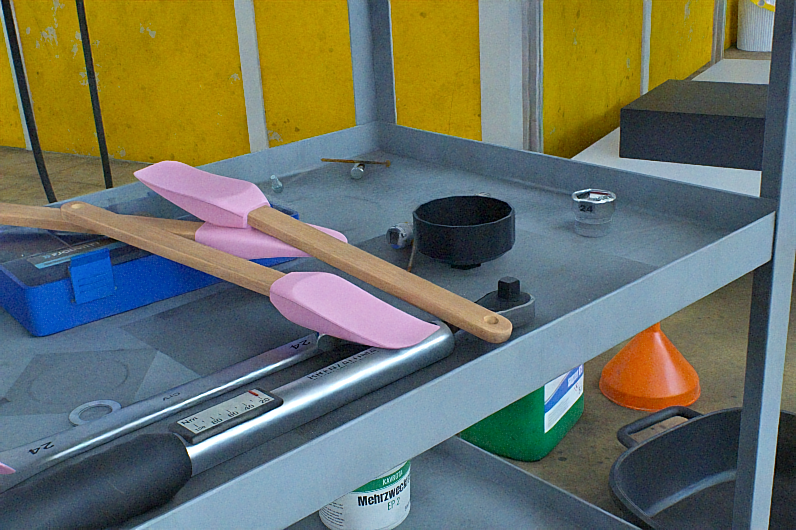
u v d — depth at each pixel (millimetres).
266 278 570
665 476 1277
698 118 1921
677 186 746
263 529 413
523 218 775
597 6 2889
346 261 580
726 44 4481
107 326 621
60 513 390
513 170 868
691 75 3955
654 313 588
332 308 542
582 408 1501
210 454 441
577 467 1382
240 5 2700
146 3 2881
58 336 611
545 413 1379
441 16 2422
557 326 523
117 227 626
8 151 3356
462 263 656
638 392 1518
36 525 383
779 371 723
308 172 935
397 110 2578
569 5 2689
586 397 1566
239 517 402
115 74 3042
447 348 544
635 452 1236
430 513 967
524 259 692
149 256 640
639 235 725
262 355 551
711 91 2102
